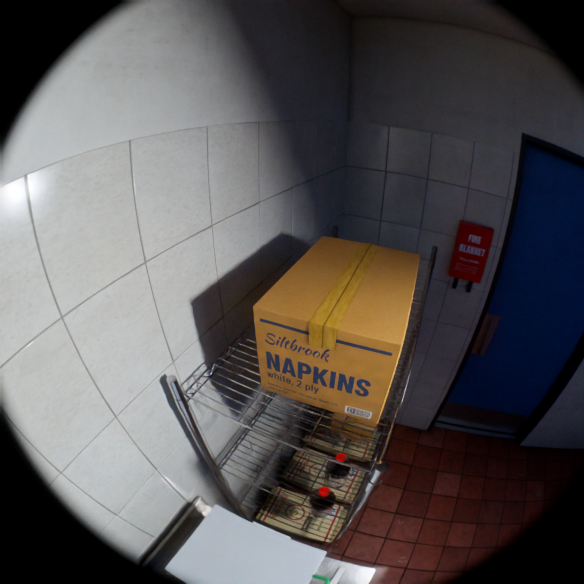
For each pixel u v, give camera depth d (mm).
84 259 382
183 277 626
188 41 414
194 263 651
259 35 589
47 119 240
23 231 261
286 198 984
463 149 1187
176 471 683
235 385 937
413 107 1191
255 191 808
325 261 717
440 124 1178
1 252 229
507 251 1402
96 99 306
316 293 598
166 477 640
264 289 990
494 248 1325
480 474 1623
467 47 923
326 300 577
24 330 280
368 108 1277
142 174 454
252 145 735
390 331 502
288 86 798
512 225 1230
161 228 534
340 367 545
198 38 432
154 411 592
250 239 845
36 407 292
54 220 312
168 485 649
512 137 1049
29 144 228
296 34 730
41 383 309
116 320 469
